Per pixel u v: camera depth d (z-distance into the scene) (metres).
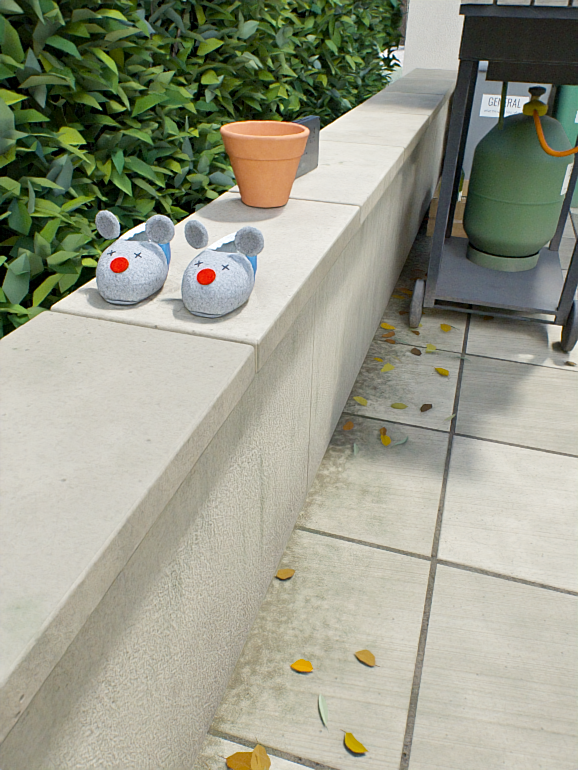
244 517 0.831
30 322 0.676
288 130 1.074
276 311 0.716
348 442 1.409
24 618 0.357
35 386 0.567
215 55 1.473
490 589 1.066
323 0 2.074
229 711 0.872
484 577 1.088
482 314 1.835
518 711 0.883
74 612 0.385
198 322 0.686
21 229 0.866
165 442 0.501
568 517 1.219
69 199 1.167
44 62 0.911
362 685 0.910
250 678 0.915
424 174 2.517
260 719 0.864
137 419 0.527
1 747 0.387
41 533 0.413
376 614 1.015
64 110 1.172
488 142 1.870
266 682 0.910
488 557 1.126
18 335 0.650
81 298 0.733
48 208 0.897
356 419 1.487
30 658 0.347
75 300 0.728
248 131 1.079
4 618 0.357
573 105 2.838
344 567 1.098
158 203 1.420
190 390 0.568
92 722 0.502
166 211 1.389
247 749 0.828
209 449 0.654
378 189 1.249
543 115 1.762
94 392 0.561
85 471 0.468
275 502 0.991
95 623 0.477
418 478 1.308
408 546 1.145
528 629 0.999
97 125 1.083
